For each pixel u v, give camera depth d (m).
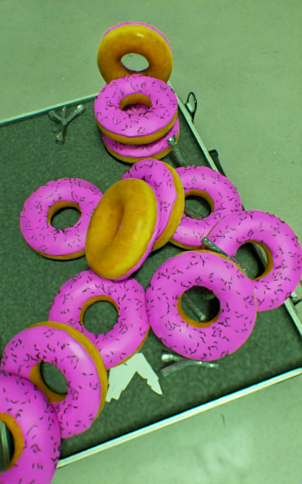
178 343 0.342
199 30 0.708
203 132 0.592
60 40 0.718
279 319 0.384
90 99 0.548
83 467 0.392
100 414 0.353
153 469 0.388
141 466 0.389
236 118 0.601
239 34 0.696
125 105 0.470
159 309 0.343
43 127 0.525
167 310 0.342
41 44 0.716
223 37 0.694
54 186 0.435
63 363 0.310
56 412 0.320
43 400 0.305
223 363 0.367
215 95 0.628
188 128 0.509
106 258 0.333
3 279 0.422
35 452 0.276
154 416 0.349
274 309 0.389
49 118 0.533
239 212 0.373
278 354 0.368
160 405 0.353
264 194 0.533
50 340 0.313
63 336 0.313
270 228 0.365
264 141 0.577
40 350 0.315
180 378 0.363
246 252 0.420
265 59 0.661
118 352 0.343
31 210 0.422
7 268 0.428
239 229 0.364
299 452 0.387
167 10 0.742
